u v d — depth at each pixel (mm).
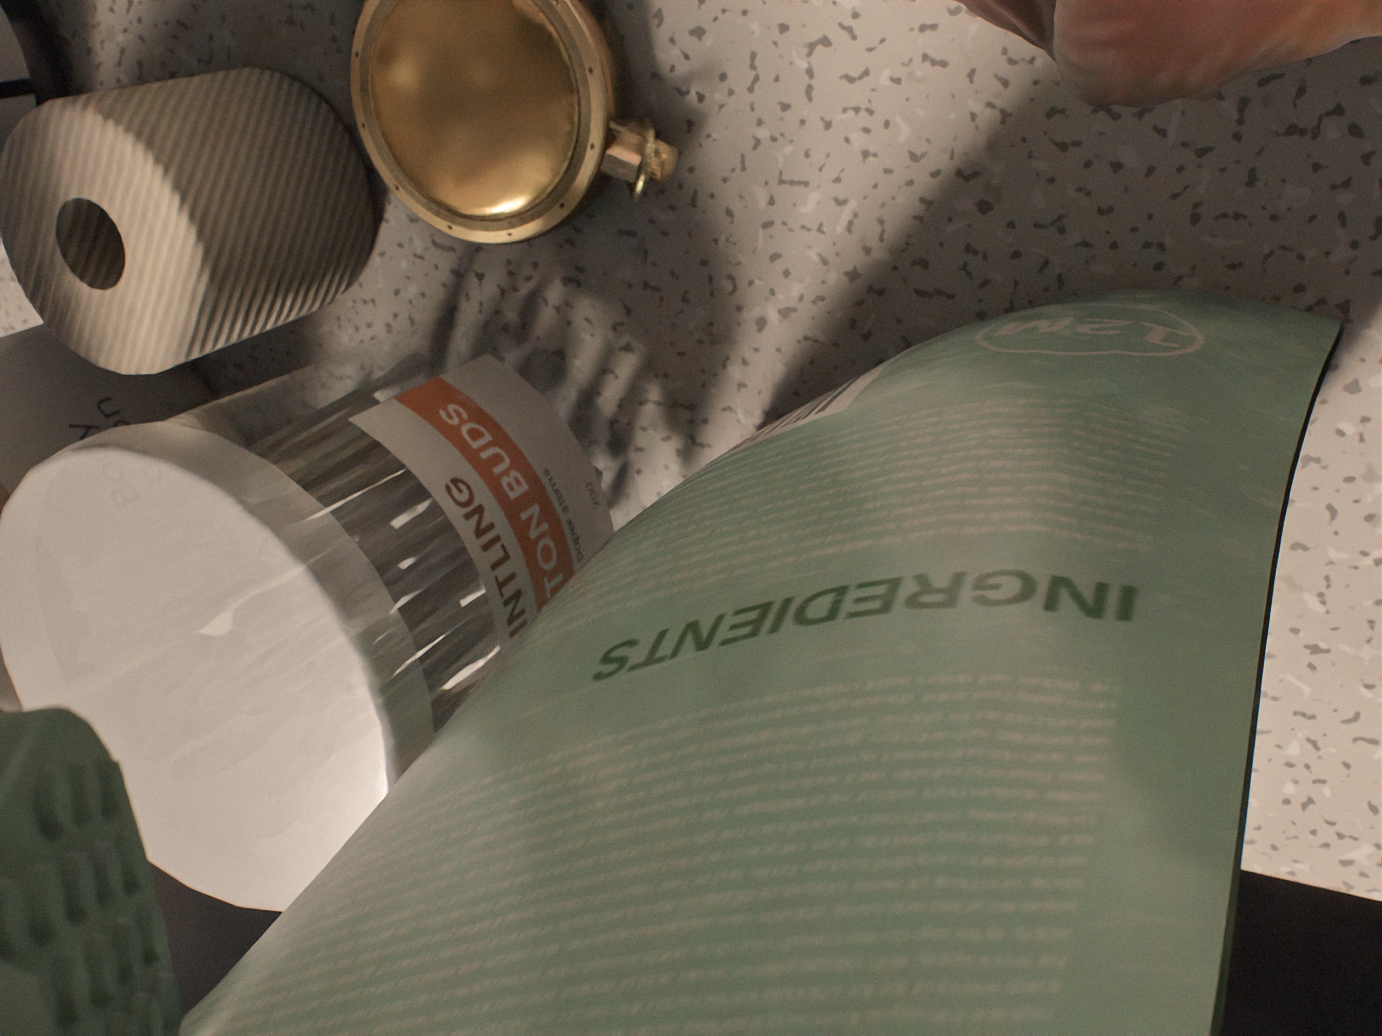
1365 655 220
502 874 130
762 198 236
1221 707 109
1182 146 204
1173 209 208
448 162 244
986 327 200
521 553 234
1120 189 210
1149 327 188
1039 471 146
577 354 265
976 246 223
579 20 227
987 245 222
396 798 164
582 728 144
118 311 246
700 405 257
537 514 239
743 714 128
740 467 183
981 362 182
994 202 219
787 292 241
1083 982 84
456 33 234
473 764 154
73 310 251
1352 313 202
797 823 110
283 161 251
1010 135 214
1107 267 215
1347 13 95
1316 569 219
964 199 221
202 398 306
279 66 271
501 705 162
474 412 241
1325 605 220
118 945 65
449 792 152
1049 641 120
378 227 275
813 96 226
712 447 259
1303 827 236
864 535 146
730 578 153
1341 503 213
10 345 283
